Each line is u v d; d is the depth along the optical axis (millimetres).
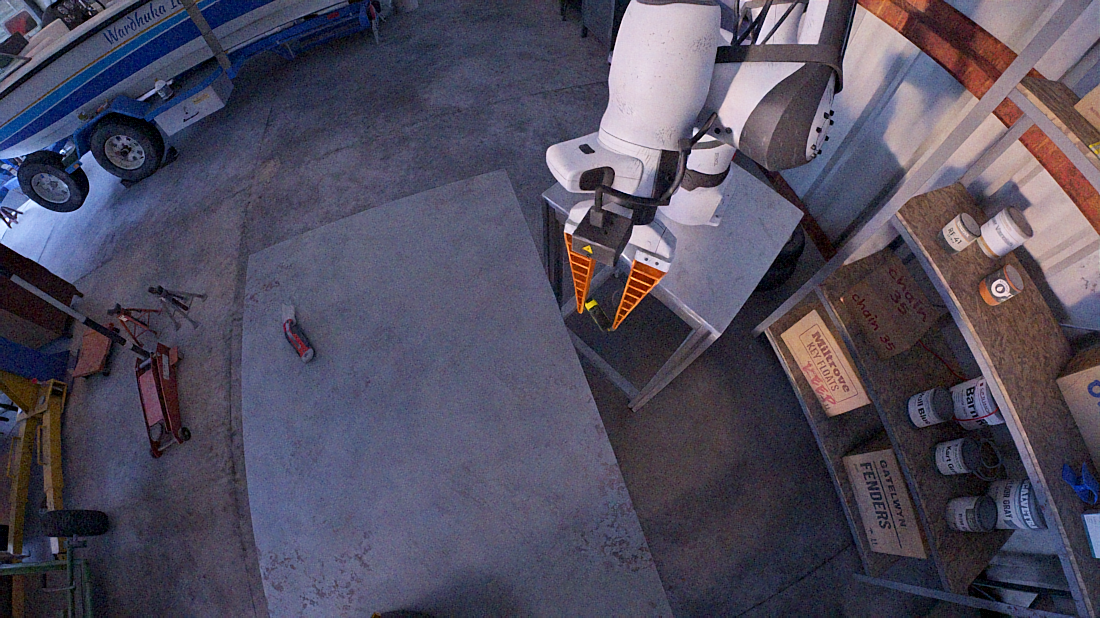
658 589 484
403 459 586
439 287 724
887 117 1114
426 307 706
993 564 876
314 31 2950
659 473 1318
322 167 2099
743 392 1433
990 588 853
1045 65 489
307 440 598
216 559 1143
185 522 1202
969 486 741
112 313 1392
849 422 1229
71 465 1262
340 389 639
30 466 1184
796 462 1291
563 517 542
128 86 1754
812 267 1680
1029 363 522
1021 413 476
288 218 1929
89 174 2556
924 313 872
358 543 523
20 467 1117
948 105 842
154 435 1264
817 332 1193
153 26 1516
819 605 1026
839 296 1059
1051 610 494
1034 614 374
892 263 951
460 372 650
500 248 757
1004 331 563
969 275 634
